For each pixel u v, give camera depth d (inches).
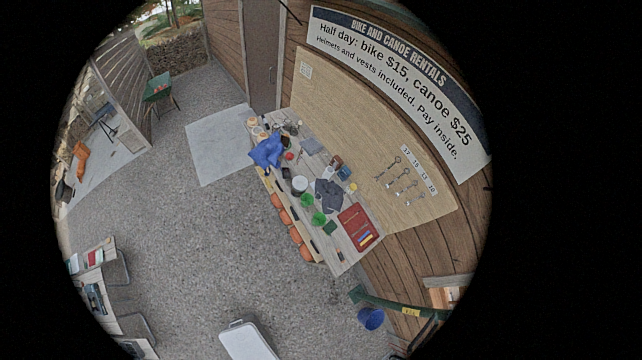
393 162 26.95
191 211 73.87
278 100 63.57
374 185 35.90
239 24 55.12
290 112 56.12
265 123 51.32
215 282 60.07
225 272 62.36
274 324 52.52
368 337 45.71
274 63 52.52
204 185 80.17
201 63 136.08
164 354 37.24
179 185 79.82
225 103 109.69
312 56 33.44
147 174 82.39
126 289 51.43
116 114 114.75
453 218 16.63
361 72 24.51
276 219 73.58
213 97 113.70
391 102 22.72
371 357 38.50
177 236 68.01
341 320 52.20
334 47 26.11
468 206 12.88
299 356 44.18
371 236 36.63
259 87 76.91
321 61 31.98
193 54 120.82
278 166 45.38
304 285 60.64
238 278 61.50
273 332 50.67
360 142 34.69
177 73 129.58
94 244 58.54
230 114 103.88
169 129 98.59
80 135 92.62
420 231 25.86
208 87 121.18
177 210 73.72
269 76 57.03
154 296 53.20
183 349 41.69
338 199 40.68
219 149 90.37
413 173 23.77
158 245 65.14
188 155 88.46
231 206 75.76
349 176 44.23
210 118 102.29
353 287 59.25
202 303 55.14
